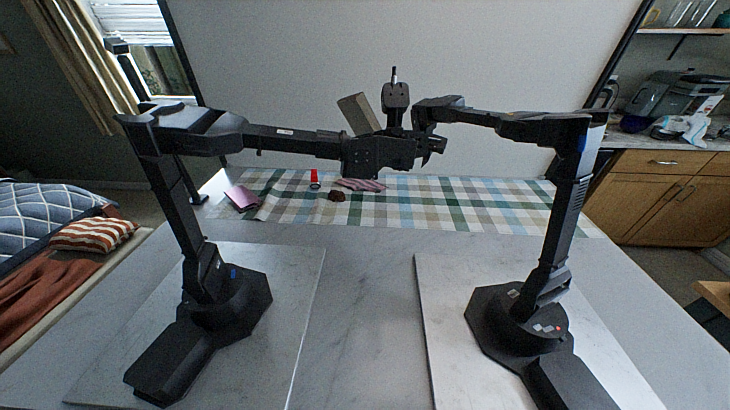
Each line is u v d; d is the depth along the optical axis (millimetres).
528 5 712
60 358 495
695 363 488
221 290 508
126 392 436
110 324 550
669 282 1704
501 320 482
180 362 426
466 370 464
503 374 459
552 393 403
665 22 1485
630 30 716
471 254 715
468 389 440
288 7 758
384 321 556
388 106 415
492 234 782
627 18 713
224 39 825
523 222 828
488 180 1045
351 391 451
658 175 1494
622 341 522
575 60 787
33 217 1333
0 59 1894
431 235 779
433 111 563
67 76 1777
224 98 950
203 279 460
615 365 471
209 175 2454
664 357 497
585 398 386
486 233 786
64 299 1088
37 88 2017
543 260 412
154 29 1734
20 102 2105
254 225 816
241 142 312
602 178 1546
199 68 888
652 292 616
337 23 774
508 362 467
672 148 1367
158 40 1775
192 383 441
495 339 501
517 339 464
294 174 1085
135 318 545
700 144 1342
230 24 797
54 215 1415
